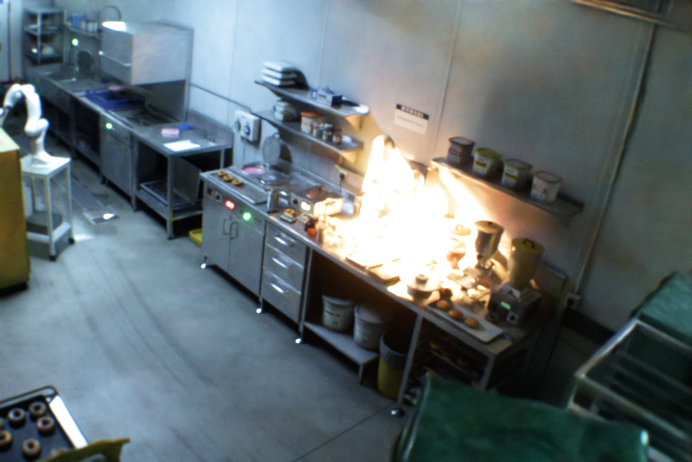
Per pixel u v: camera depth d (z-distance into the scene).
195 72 6.095
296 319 4.590
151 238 5.817
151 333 4.484
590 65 3.221
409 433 1.442
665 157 3.031
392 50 4.227
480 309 3.695
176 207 5.938
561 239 3.626
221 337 4.576
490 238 3.629
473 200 4.040
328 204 4.540
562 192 3.550
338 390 4.213
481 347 3.346
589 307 3.579
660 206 3.115
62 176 6.904
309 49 4.824
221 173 5.029
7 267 4.523
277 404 3.999
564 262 3.644
